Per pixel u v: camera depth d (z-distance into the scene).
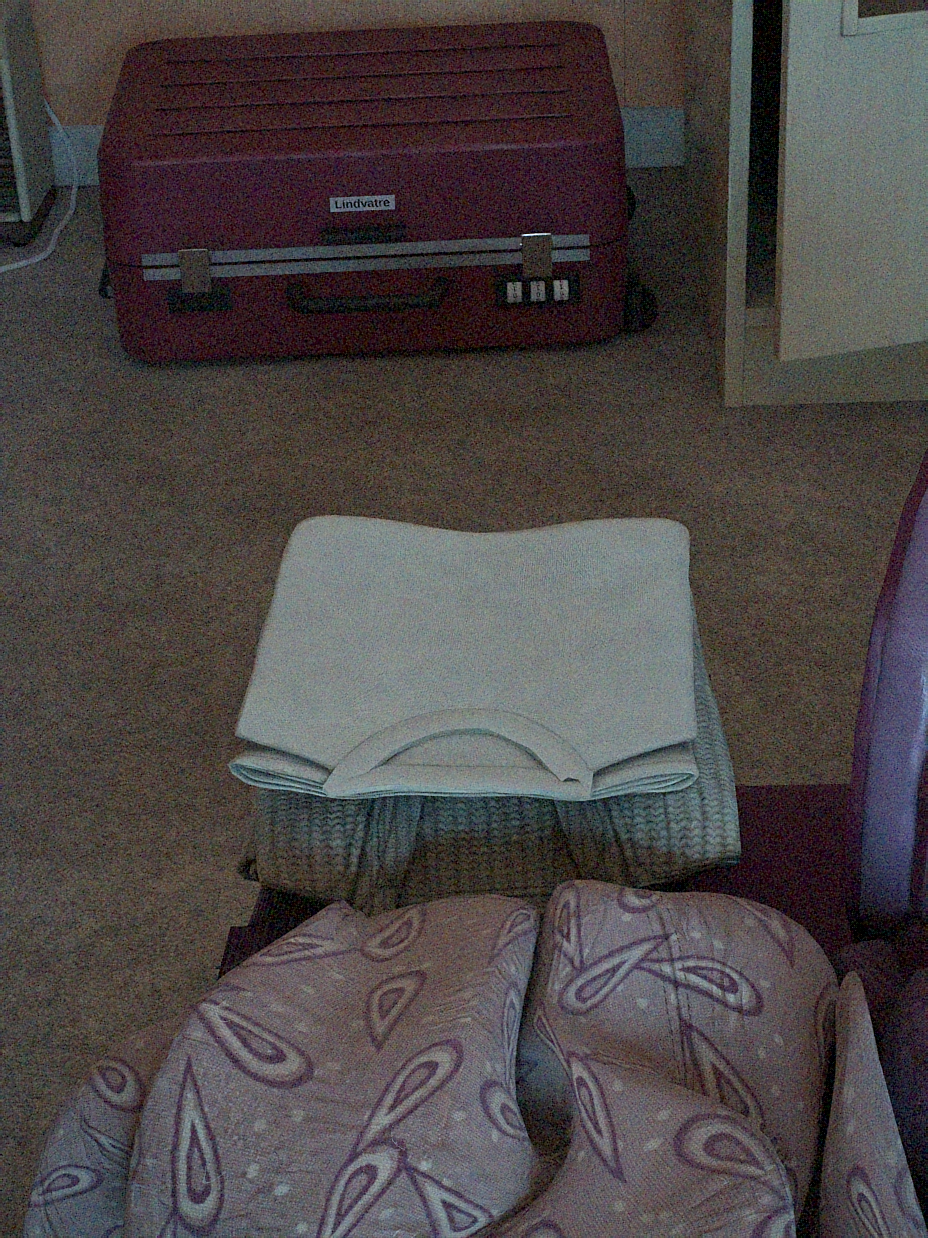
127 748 1.770
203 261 2.206
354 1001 0.812
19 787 1.734
